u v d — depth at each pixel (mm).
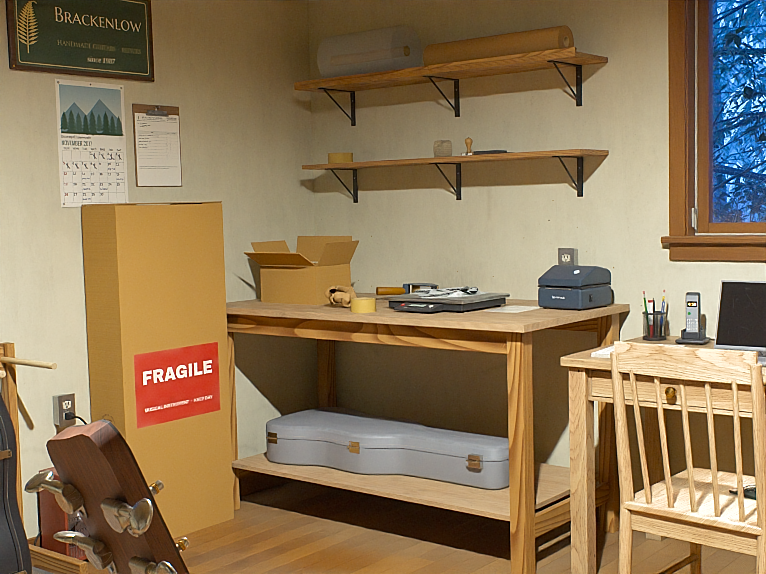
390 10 4555
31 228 3780
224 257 4496
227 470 4253
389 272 4670
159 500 3989
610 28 3926
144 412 3922
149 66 4140
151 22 4142
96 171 3981
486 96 4286
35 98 3778
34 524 3825
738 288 3412
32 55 3743
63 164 3873
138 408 3900
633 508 2766
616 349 2724
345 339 3913
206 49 4387
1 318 3699
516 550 3501
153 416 3955
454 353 4483
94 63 3944
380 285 4708
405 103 4543
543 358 4214
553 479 3957
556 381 4185
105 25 3977
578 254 4081
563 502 3719
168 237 3986
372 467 4076
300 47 4818
